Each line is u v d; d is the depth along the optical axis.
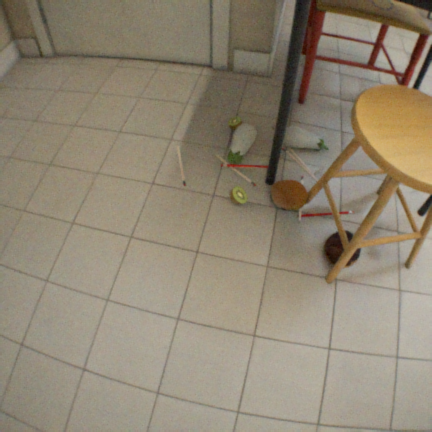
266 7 1.189
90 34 1.441
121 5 1.292
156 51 1.470
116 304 0.915
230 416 0.762
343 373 0.816
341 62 1.166
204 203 1.096
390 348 0.846
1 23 1.377
